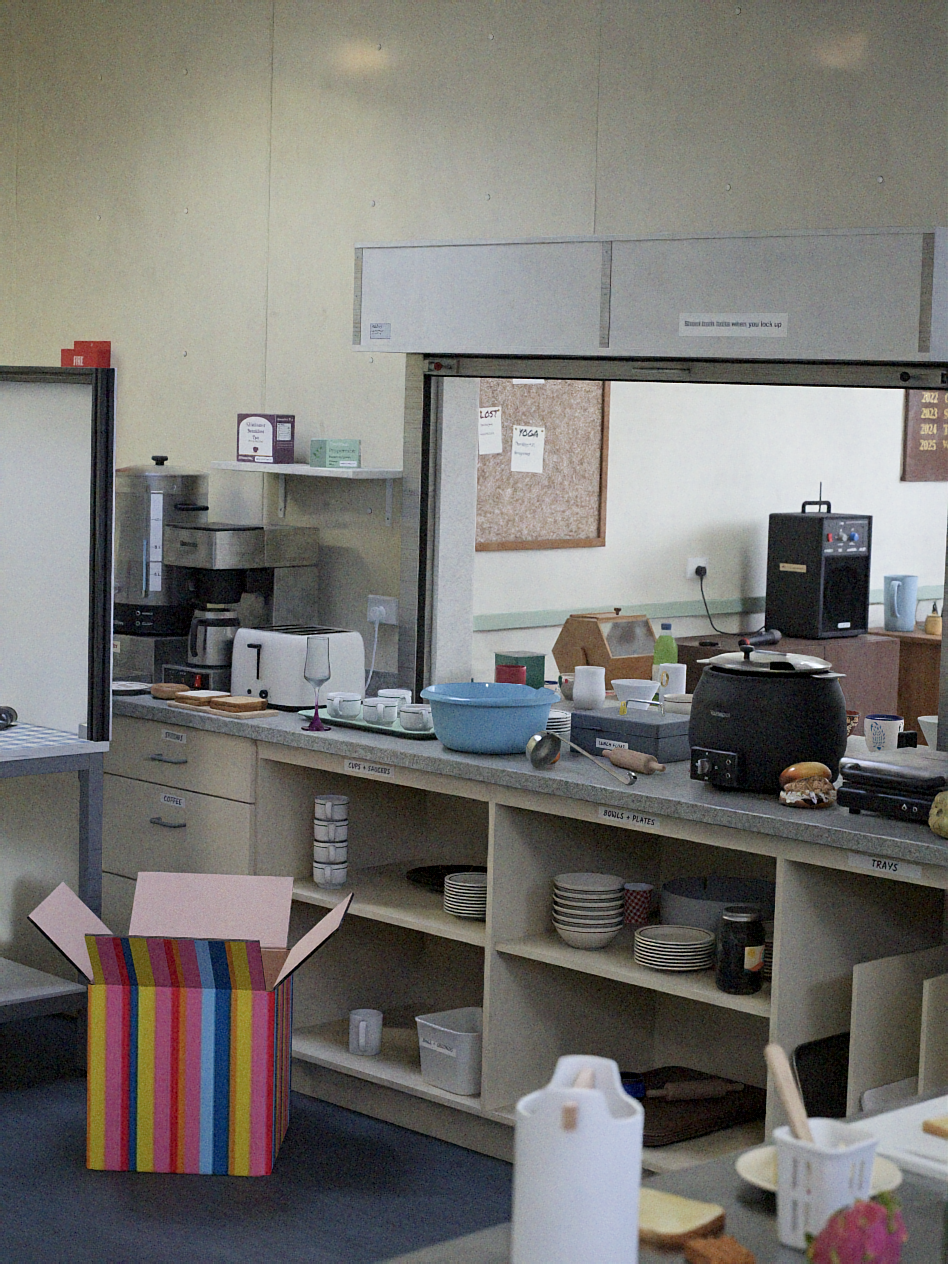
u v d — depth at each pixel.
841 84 5.420
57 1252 4.882
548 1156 2.228
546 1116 2.226
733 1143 5.337
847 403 9.407
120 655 6.791
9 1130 5.666
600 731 5.597
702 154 5.706
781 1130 2.418
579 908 5.405
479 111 6.204
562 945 5.487
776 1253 2.385
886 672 8.935
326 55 6.595
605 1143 2.223
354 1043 5.957
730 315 5.365
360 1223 5.110
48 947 6.662
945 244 5.013
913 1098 2.929
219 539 6.373
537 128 6.067
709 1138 5.369
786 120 5.531
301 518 6.758
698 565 8.848
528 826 5.550
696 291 5.429
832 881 5.027
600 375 5.893
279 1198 5.252
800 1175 2.384
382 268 6.131
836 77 5.429
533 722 5.572
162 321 7.144
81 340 7.424
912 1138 2.729
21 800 6.716
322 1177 5.401
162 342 7.149
